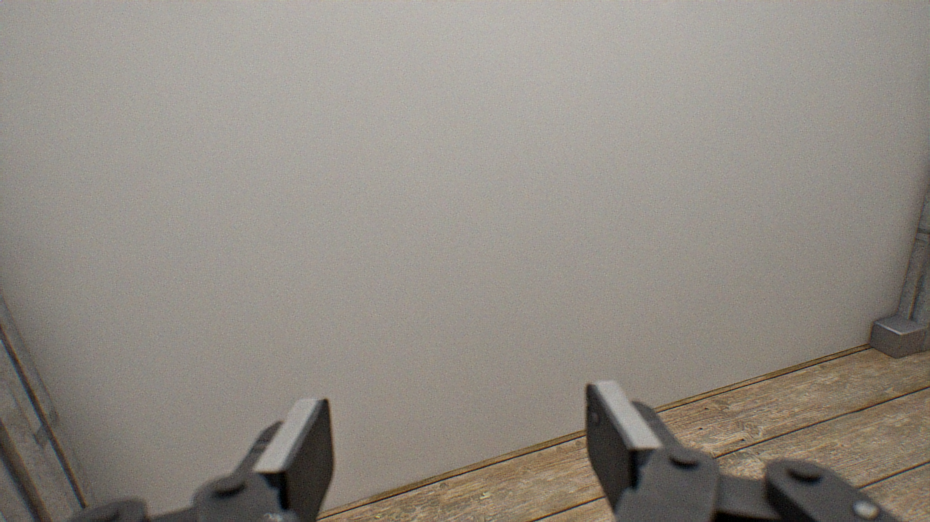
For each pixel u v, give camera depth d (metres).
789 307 0.673
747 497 0.101
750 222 0.607
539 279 0.548
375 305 0.503
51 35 0.366
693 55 0.515
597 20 0.475
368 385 0.530
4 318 0.405
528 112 0.484
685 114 0.534
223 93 0.407
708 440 0.609
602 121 0.510
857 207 0.649
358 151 0.451
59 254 0.411
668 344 0.633
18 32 0.360
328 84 0.427
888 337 0.712
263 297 0.469
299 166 0.441
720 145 0.559
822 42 0.554
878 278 0.704
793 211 0.621
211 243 0.441
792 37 0.541
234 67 0.403
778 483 0.096
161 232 0.427
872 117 0.608
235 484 0.101
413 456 0.576
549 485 0.570
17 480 0.425
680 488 0.096
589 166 0.522
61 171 0.393
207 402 0.486
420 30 0.434
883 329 0.716
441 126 0.465
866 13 0.558
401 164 0.466
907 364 0.699
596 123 0.508
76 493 0.462
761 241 0.622
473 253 0.516
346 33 0.418
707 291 0.623
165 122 0.402
